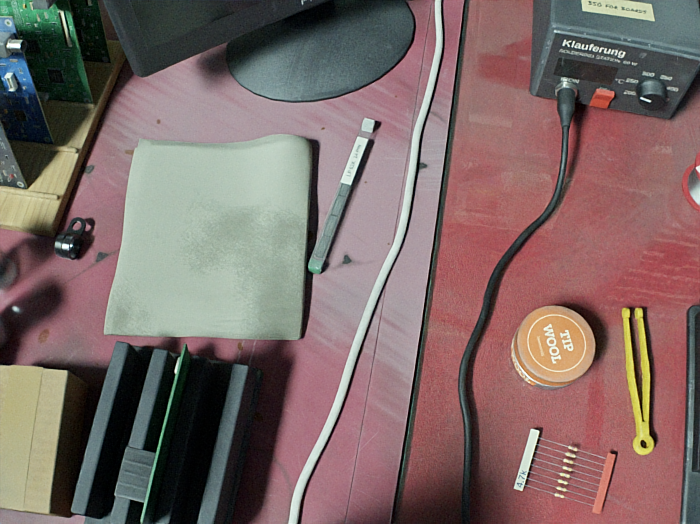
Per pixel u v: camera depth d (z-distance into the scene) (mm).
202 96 610
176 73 622
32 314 527
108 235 555
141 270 533
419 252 544
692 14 525
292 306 515
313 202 564
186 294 524
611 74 550
